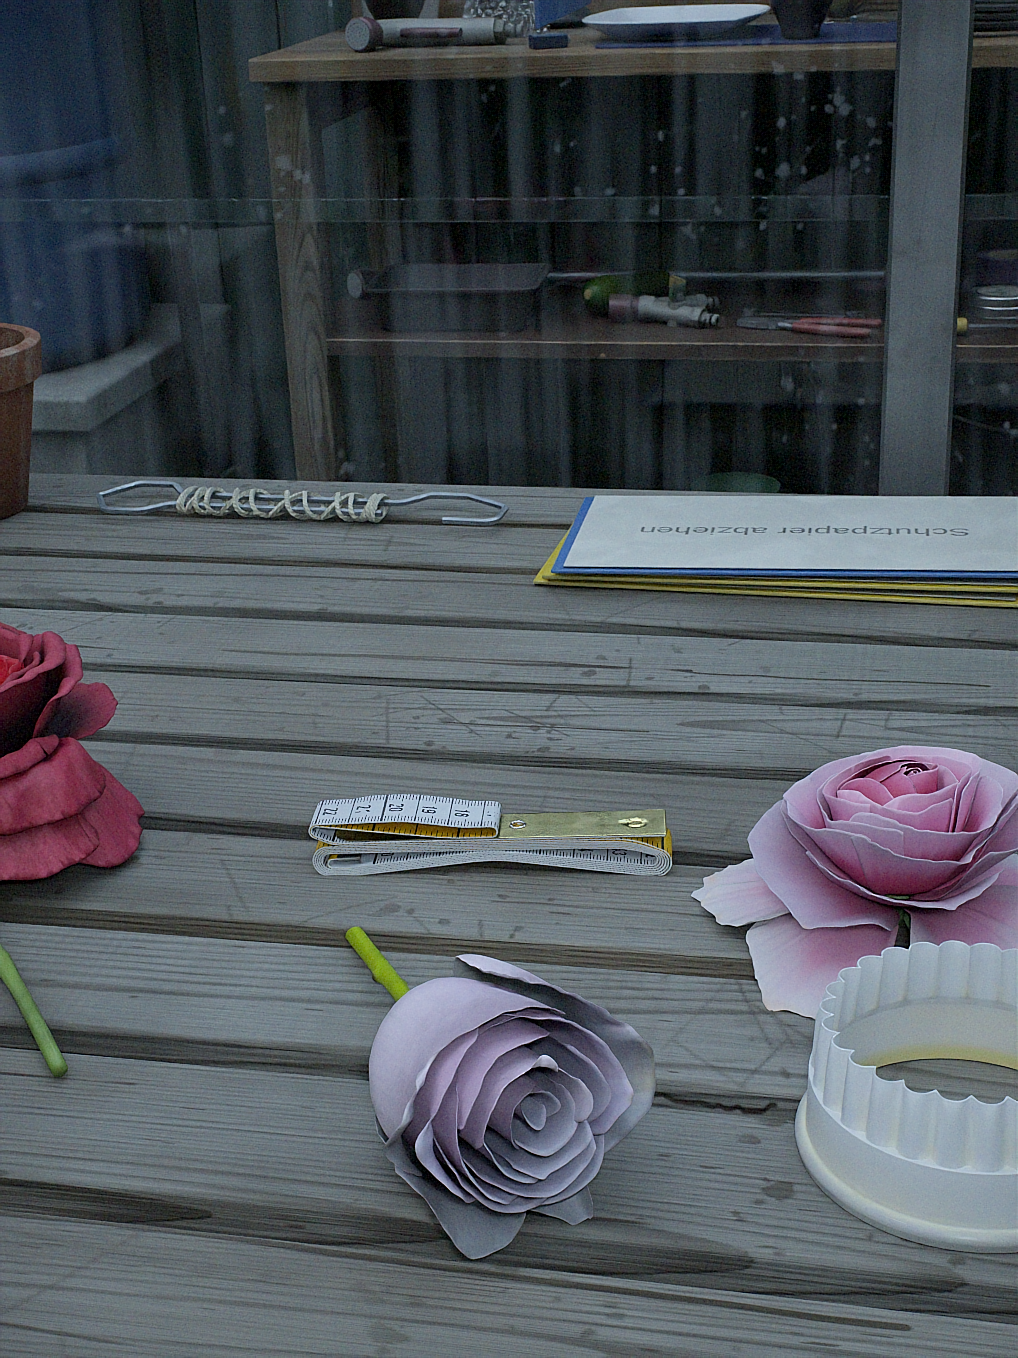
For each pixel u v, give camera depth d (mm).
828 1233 435
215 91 3000
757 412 3016
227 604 817
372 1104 487
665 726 687
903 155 866
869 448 2565
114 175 2679
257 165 3031
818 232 2891
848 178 2852
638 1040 439
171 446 2870
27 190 2552
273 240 3072
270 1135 477
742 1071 493
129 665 765
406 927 566
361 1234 452
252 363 3161
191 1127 481
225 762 674
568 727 690
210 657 764
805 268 2915
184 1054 521
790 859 548
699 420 3041
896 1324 409
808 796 553
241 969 548
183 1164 468
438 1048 420
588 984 534
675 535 837
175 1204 460
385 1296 423
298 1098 490
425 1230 448
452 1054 420
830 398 2587
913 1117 424
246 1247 440
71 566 868
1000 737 668
